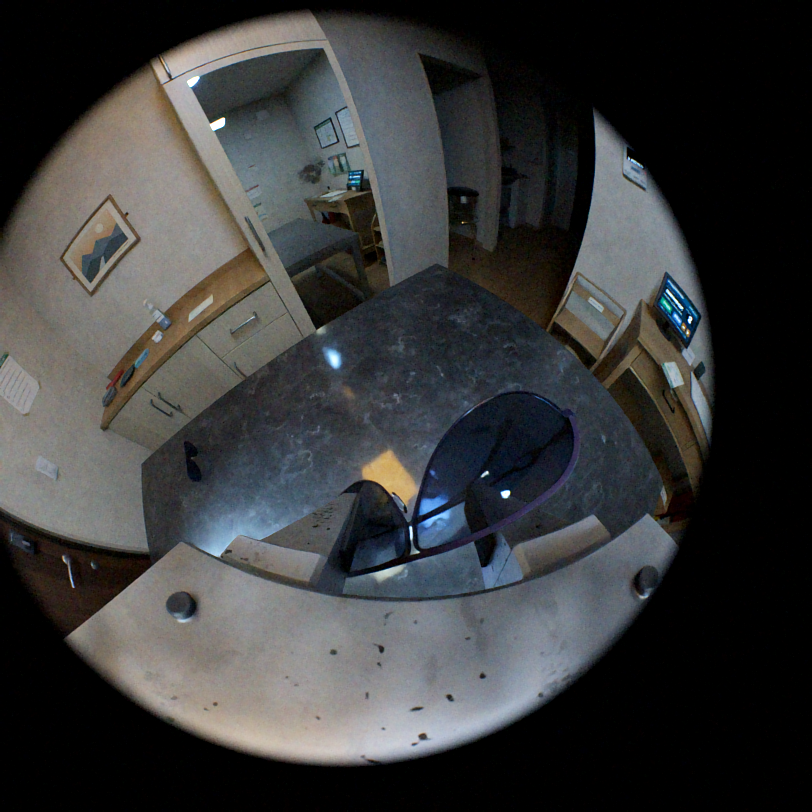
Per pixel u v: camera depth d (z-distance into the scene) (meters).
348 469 0.441
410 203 1.139
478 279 1.652
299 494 0.439
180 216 0.651
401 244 1.371
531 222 1.942
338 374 0.578
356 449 0.460
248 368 1.039
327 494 0.424
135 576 0.468
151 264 0.719
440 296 0.629
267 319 0.912
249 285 0.757
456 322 0.558
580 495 0.237
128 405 0.758
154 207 0.540
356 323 0.662
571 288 0.632
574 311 0.743
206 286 0.965
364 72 0.323
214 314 0.758
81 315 0.581
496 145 0.816
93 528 0.384
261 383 0.646
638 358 0.278
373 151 0.787
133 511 0.663
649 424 0.346
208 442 0.588
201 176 0.565
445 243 1.522
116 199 0.377
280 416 0.561
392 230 1.257
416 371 0.516
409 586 0.283
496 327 0.510
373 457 0.440
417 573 0.294
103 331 0.732
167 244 0.707
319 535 0.059
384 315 0.648
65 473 0.371
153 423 0.912
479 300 0.577
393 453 0.432
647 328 0.221
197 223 0.725
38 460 0.238
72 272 0.411
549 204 1.621
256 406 0.604
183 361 0.816
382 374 0.540
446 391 0.466
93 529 0.381
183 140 0.373
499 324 0.512
